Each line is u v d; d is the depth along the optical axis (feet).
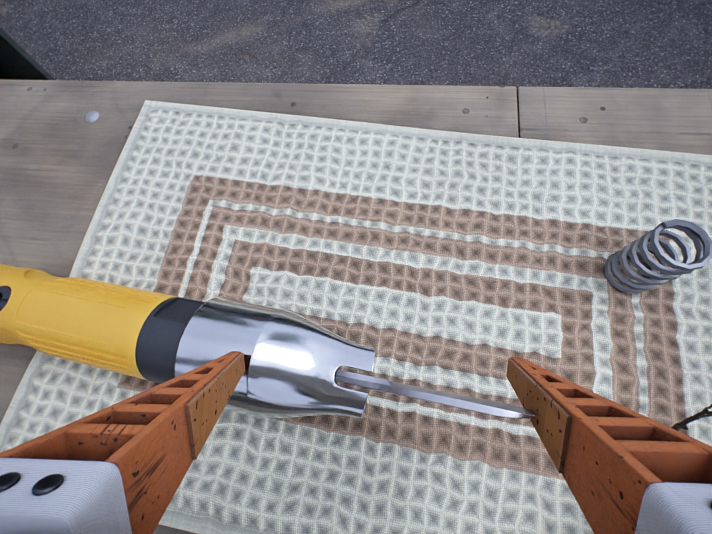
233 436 0.596
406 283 0.656
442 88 0.808
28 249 0.765
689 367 0.570
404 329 0.629
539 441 0.555
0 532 0.196
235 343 0.464
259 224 0.723
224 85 0.869
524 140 0.732
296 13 5.001
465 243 0.671
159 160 0.797
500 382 0.587
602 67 4.247
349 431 0.583
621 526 0.234
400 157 0.745
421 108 0.795
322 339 0.497
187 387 0.361
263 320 0.485
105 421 0.291
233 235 0.720
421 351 0.614
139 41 5.095
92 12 5.393
